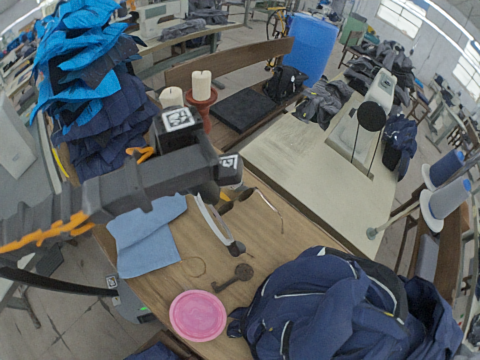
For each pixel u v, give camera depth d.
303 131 0.728
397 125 0.666
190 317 0.367
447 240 0.589
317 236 0.518
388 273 0.237
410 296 0.218
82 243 1.037
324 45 1.601
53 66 0.262
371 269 0.276
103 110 0.409
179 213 0.488
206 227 0.497
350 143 0.711
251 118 1.101
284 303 0.291
